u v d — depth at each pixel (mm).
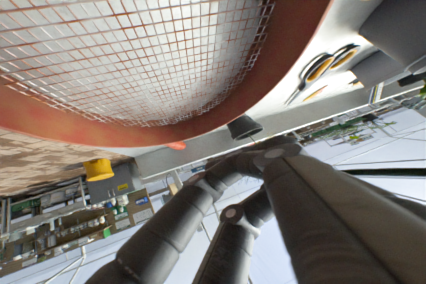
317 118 467
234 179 65
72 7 75
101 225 2634
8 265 2365
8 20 72
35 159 1437
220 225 69
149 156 401
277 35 111
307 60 208
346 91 500
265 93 154
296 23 92
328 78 311
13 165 1405
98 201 2414
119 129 176
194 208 51
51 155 1474
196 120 232
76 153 1622
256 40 134
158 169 385
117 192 2482
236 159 64
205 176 65
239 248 55
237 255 52
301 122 459
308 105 491
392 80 293
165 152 407
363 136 3089
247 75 167
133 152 353
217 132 439
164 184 2960
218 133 437
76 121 133
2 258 2372
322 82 323
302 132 2813
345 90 479
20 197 2634
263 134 438
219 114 216
